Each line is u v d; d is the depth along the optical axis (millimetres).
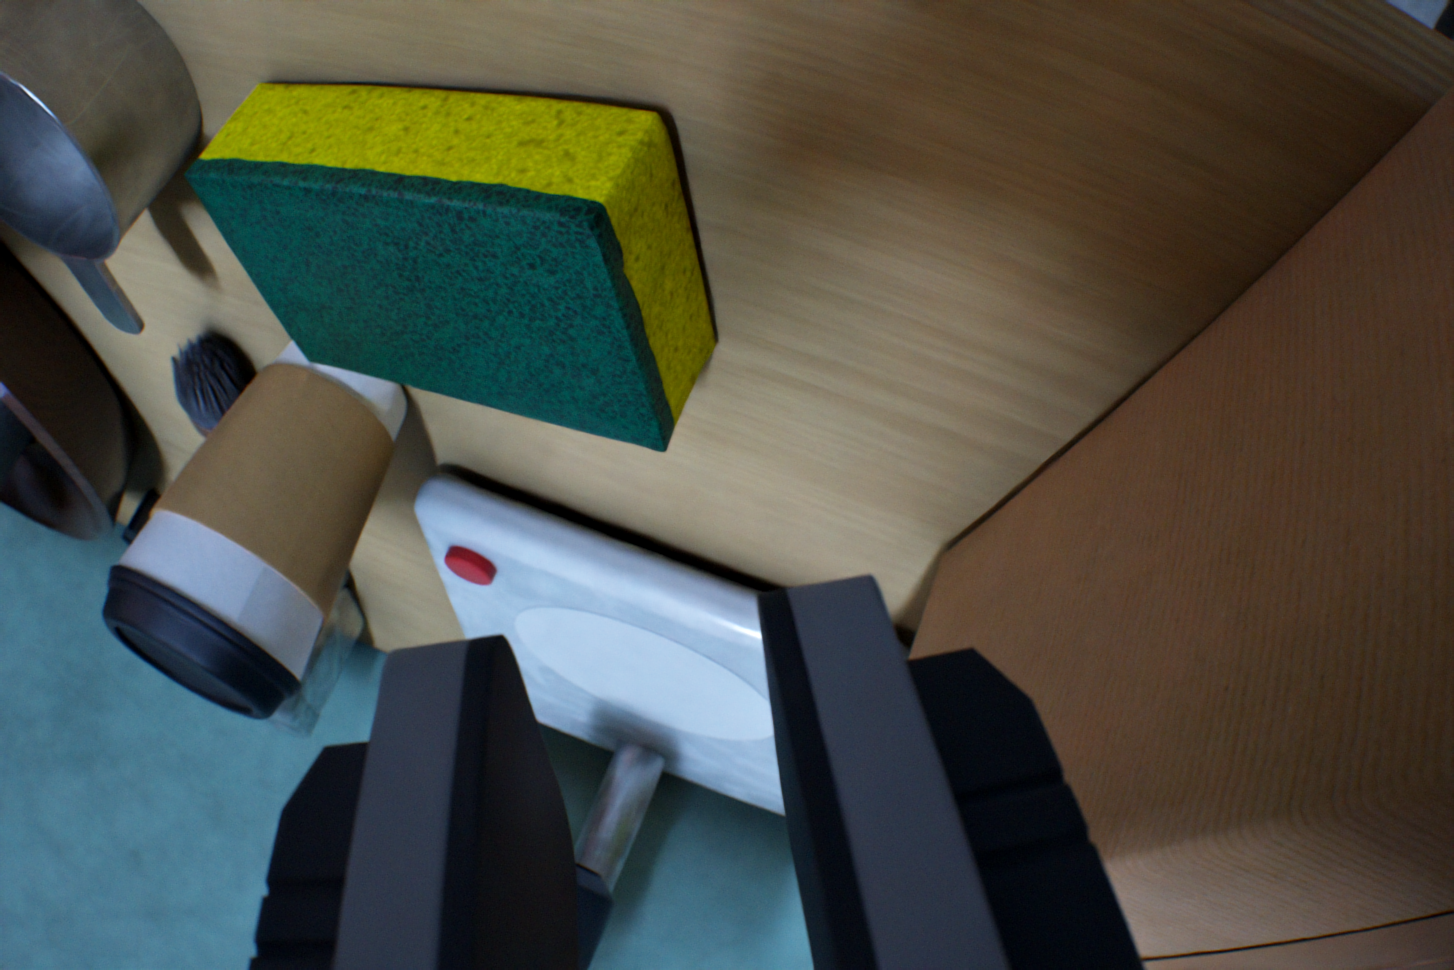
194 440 437
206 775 590
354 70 198
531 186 170
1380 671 89
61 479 534
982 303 194
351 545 293
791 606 58
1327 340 126
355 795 55
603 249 169
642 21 165
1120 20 130
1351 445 112
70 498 525
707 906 577
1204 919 128
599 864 452
